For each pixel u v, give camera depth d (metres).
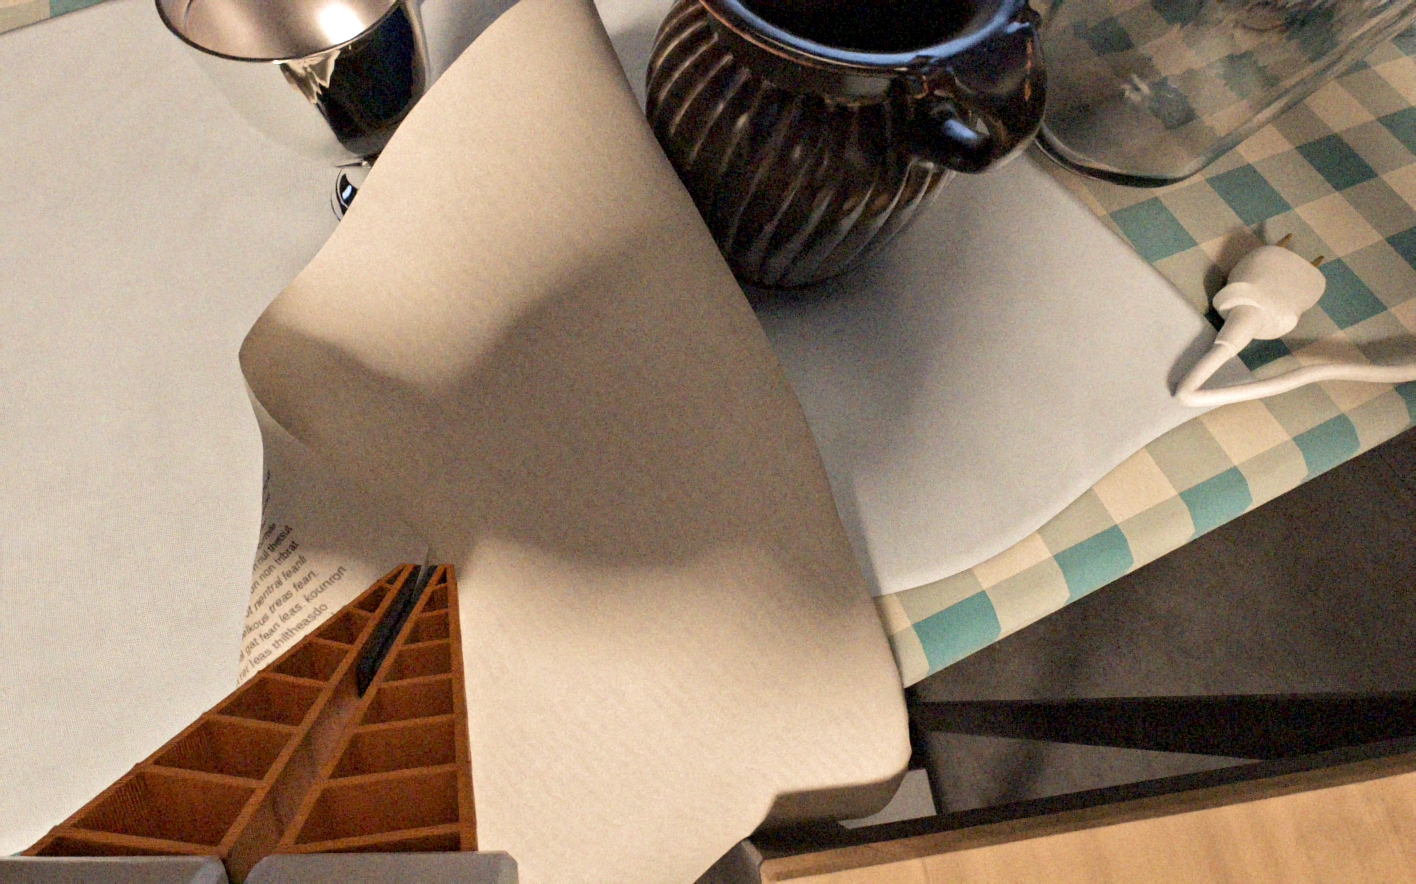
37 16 0.256
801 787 0.170
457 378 0.152
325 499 0.133
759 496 0.153
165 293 0.210
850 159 0.157
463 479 0.156
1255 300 0.219
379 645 0.112
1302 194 0.261
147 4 0.258
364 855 0.071
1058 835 0.157
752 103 0.155
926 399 0.213
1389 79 0.293
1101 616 1.077
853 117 0.154
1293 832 0.161
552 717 0.154
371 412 0.161
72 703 0.163
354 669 0.106
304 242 0.221
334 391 0.160
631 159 0.145
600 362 0.144
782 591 0.154
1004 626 0.189
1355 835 0.161
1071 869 0.155
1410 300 0.243
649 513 0.149
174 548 0.180
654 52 0.174
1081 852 0.156
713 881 0.774
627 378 0.144
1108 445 0.209
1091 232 0.244
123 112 0.238
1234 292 0.223
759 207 0.168
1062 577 0.194
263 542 0.139
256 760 0.093
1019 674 1.033
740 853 0.198
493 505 0.154
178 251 0.217
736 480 0.151
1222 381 0.221
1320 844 0.160
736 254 0.196
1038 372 0.219
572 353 0.144
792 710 0.159
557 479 0.150
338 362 0.159
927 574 0.190
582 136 0.138
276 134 0.149
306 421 0.156
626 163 0.143
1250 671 1.057
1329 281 0.244
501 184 0.136
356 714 0.094
